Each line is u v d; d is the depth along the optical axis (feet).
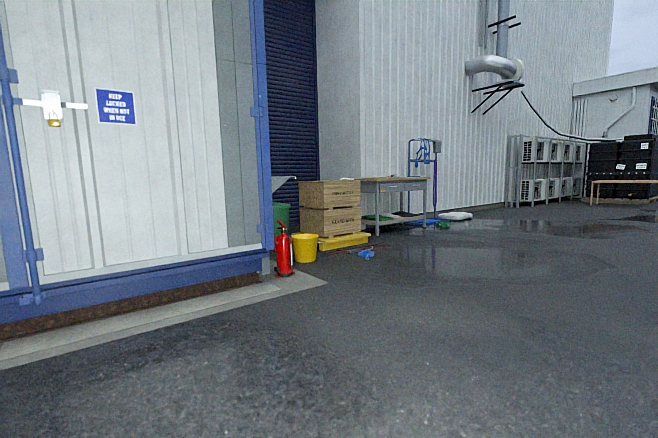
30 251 5.901
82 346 6.124
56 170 6.252
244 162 8.318
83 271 6.542
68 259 6.492
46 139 6.111
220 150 8.057
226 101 7.928
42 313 6.506
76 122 6.272
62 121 6.226
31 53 5.890
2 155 5.678
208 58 7.684
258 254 8.857
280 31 18.451
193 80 7.537
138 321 7.117
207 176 7.916
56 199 6.282
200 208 7.907
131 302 7.727
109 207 6.812
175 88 7.331
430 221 20.158
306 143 20.181
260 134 8.514
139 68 6.889
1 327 6.423
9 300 5.978
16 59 5.783
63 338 6.427
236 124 8.128
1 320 6.159
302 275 10.170
